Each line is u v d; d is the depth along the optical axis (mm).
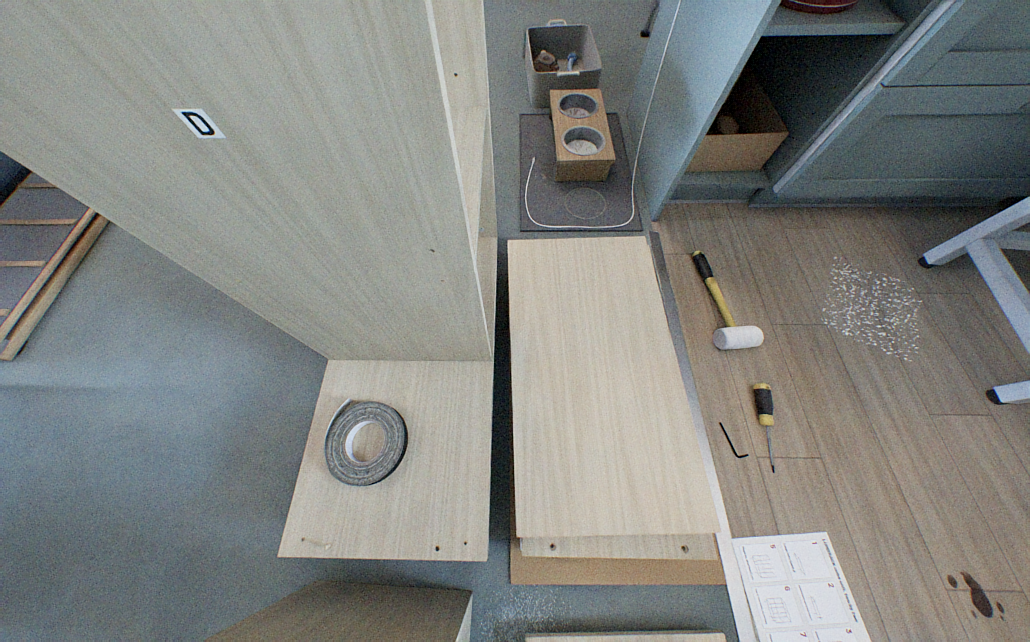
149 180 289
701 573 664
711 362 860
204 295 980
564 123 1137
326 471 642
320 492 626
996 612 633
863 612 637
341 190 297
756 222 1060
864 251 1003
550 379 724
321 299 483
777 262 991
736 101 1083
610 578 663
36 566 695
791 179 923
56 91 222
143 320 947
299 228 343
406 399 700
